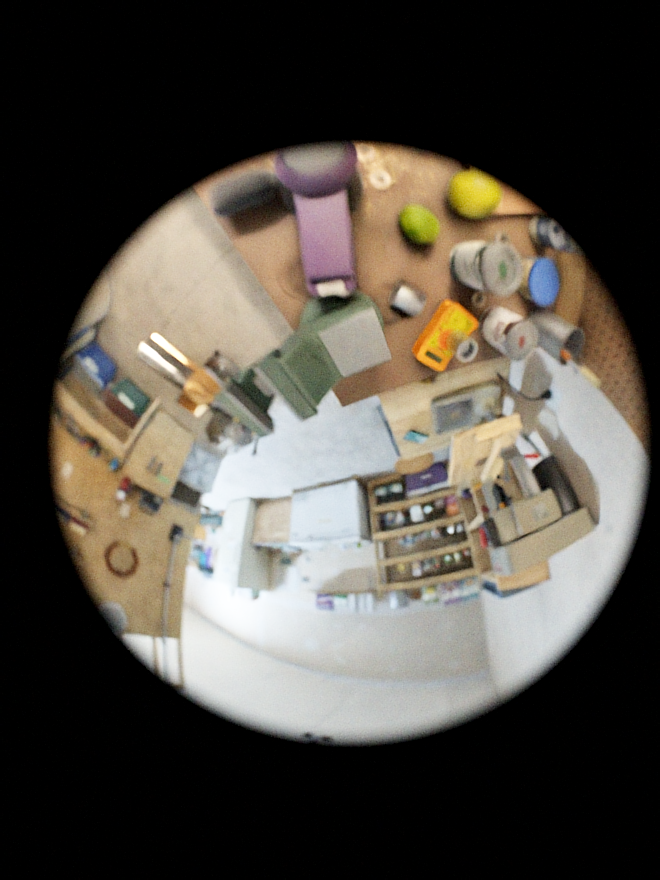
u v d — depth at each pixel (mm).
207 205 86
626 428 114
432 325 296
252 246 176
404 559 1913
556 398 348
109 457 831
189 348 1014
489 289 170
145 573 896
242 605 2630
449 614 1564
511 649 525
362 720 527
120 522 864
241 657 1543
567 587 266
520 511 379
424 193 109
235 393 241
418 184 97
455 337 278
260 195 90
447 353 331
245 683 907
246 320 963
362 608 1906
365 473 2608
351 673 1406
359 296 260
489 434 415
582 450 275
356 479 2620
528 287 177
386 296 271
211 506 3867
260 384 301
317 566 2703
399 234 178
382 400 695
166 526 1364
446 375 604
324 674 1464
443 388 651
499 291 166
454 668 1030
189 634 1614
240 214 122
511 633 607
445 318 272
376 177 95
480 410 668
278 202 121
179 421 1588
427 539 2310
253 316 951
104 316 460
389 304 283
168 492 1275
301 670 1538
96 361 610
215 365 1096
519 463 474
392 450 2199
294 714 559
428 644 1404
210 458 2172
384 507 2416
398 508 2351
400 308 265
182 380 862
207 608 2776
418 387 649
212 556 3732
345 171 58
